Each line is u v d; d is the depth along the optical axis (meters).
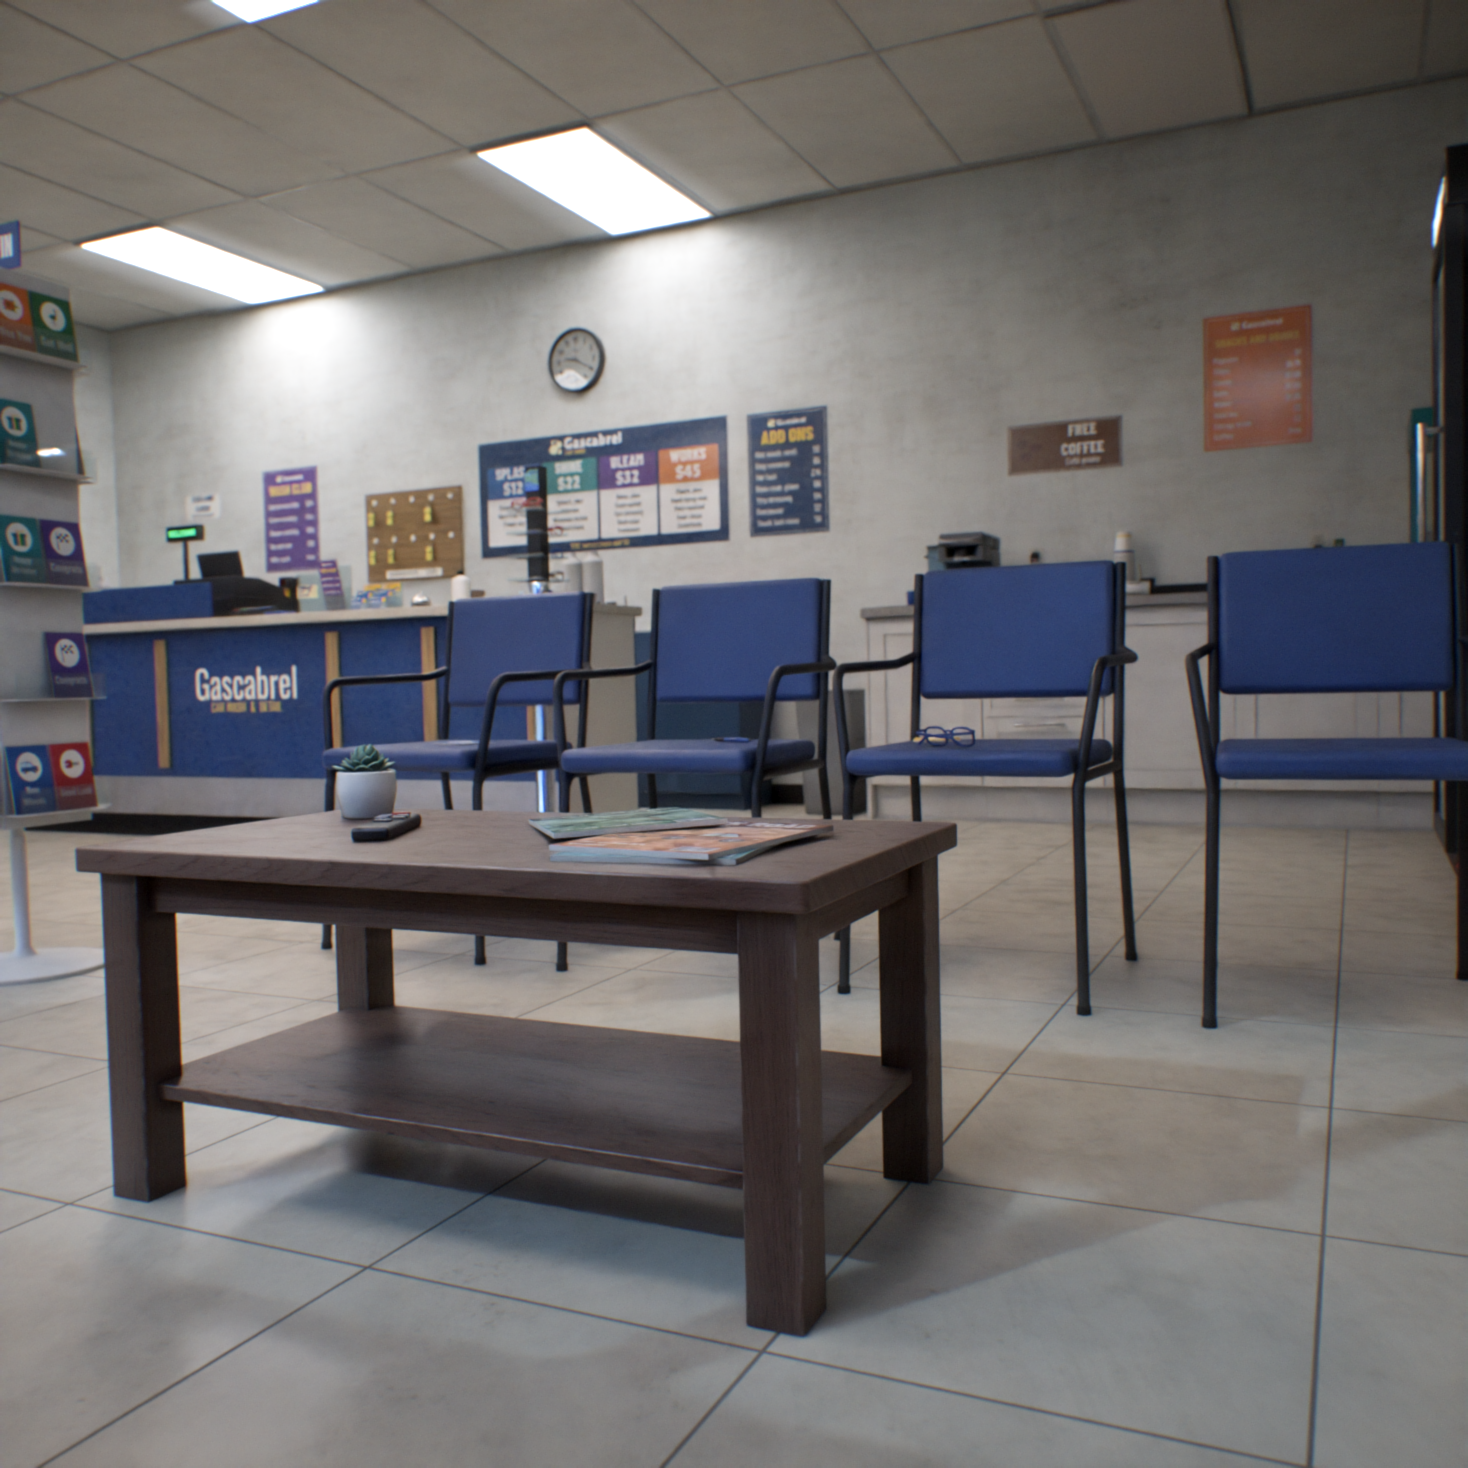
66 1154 1.768
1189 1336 1.215
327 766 3.091
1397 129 5.269
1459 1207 1.490
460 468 7.266
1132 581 5.257
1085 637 2.774
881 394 6.225
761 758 2.653
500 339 7.118
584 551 6.951
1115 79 5.091
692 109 5.305
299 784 5.324
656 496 6.755
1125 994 2.510
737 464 6.557
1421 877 3.813
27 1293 1.358
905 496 6.198
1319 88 5.246
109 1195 1.619
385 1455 1.056
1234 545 5.595
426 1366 1.193
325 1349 1.228
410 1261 1.413
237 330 7.910
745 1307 1.291
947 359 6.084
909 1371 1.165
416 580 7.427
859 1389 1.138
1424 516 3.511
